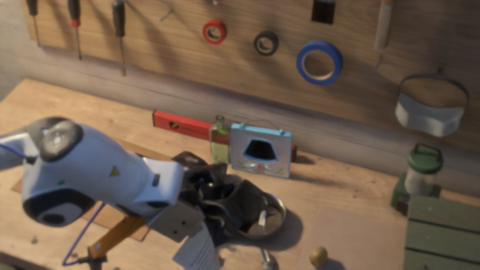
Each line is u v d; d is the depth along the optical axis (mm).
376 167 1851
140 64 1906
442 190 1800
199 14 1705
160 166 984
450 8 1433
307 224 1716
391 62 1580
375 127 1759
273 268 1616
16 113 2044
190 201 1060
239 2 1633
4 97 2297
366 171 1854
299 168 1864
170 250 1657
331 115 1789
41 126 1014
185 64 1839
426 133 1679
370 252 1649
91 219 1117
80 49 1960
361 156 1846
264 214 1706
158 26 1785
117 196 961
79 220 1730
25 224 1721
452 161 1735
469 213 1455
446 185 1797
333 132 1827
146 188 972
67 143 896
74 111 2049
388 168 1837
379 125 1720
